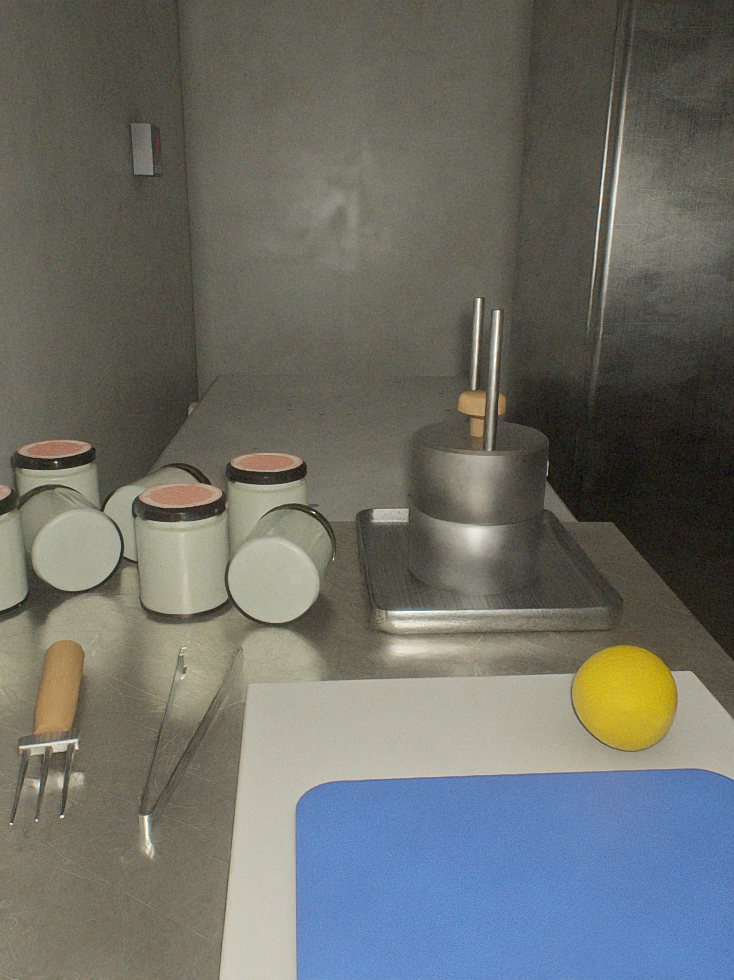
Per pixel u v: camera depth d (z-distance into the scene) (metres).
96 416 1.341
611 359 1.538
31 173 1.062
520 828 0.433
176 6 2.014
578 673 0.505
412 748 0.502
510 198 2.183
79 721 0.557
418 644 0.659
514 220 2.200
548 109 1.882
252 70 2.077
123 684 0.600
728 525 1.644
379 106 2.109
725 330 1.528
